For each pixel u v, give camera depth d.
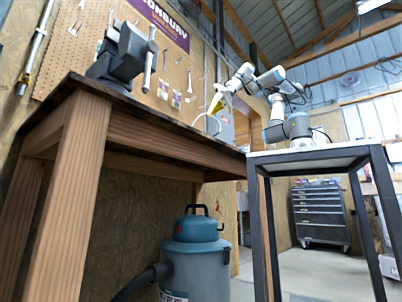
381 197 0.558
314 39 4.187
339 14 3.976
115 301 0.742
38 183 0.801
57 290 0.382
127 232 1.090
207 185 1.732
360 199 0.850
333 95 3.766
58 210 0.407
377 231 2.315
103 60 0.567
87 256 0.919
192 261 0.877
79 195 0.442
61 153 0.433
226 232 1.823
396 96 3.176
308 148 0.672
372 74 3.453
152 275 0.814
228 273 0.957
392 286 1.592
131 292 0.760
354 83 3.487
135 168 1.119
